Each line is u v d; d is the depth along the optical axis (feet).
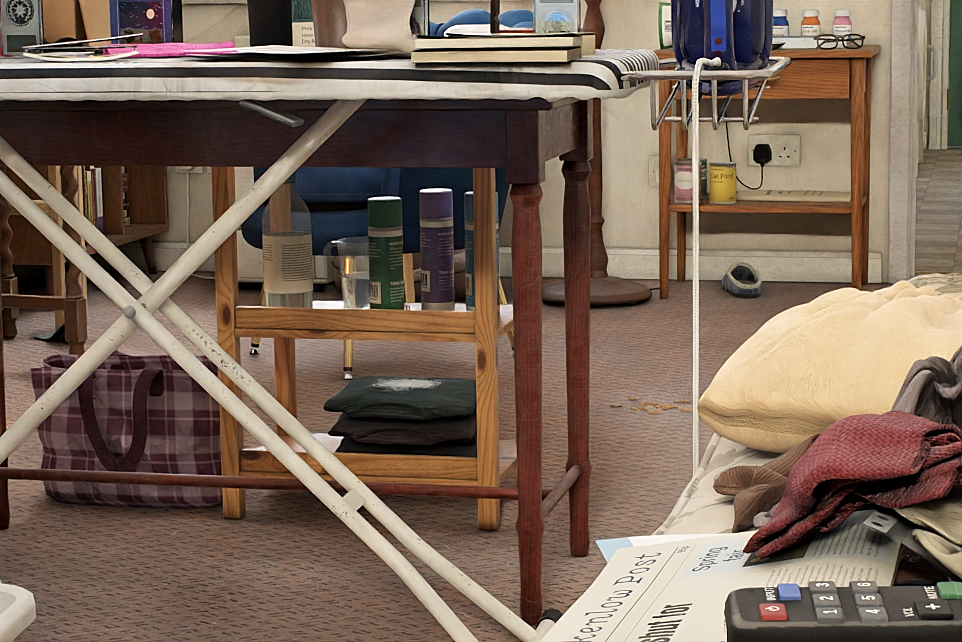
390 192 15.501
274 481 10.623
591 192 19.117
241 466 11.748
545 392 15.178
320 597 10.284
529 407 9.630
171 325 18.329
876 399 5.553
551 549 11.071
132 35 8.686
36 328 18.281
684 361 16.288
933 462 4.192
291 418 9.229
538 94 8.071
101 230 20.383
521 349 9.594
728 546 4.395
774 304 18.959
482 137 9.517
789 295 19.463
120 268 9.260
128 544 11.296
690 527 5.230
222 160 9.805
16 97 8.448
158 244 21.711
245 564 10.879
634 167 20.540
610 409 14.559
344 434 11.852
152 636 9.718
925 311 5.741
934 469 4.171
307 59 8.429
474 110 9.399
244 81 8.246
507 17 16.593
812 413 5.638
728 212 20.404
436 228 11.977
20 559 11.037
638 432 13.825
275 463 11.701
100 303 19.621
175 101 9.688
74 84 8.380
